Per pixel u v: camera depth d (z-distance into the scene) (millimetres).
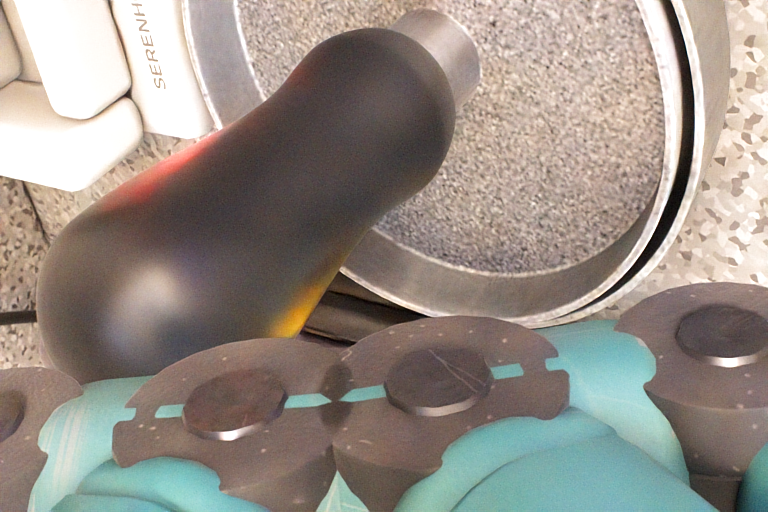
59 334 148
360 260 250
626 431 66
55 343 150
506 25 199
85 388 78
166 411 71
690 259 225
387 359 73
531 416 65
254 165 160
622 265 202
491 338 73
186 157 160
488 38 203
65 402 75
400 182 186
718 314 72
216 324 146
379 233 254
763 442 65
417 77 185
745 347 68
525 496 58
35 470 69
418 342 74
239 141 164
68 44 242
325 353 75
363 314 268
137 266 143
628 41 187
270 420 68
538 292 229
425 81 186
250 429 68
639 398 67
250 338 151
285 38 232
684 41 179
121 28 255
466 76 204
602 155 206
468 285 243
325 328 276
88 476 67
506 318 229
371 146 177
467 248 242
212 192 153
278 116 172
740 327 71
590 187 212
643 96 192
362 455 64
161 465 65
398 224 249
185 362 76
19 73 285
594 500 57
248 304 150
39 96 273
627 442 63
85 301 144
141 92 266
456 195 234
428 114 186
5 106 273
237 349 77
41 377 79
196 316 144
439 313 240
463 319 76
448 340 74
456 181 231
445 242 245
